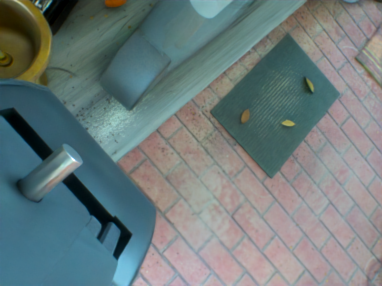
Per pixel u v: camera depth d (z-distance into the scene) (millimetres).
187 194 1270
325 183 1477
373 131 1614
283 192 1403
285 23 1550
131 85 396
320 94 1541
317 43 1591
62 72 416
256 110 1417
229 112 1376
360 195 1527
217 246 1274
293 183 1426
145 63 376
